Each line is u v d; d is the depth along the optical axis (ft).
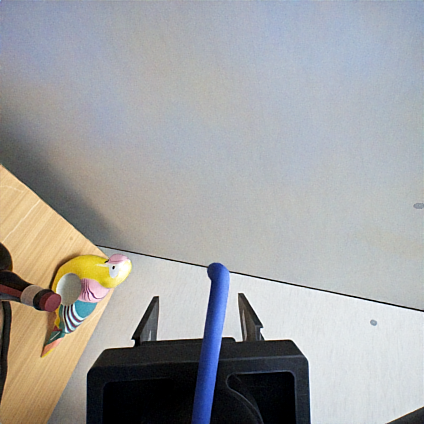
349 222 0.956
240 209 1.089
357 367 1.246
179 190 1.110
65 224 1.345
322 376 1.257
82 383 1.485
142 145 0.957
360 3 0.487
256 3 0.531
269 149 0.802
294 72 0.610
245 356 0.456
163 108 0.799
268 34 0.566
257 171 0.890
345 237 1.031
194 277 1.666
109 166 1.123
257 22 0.555
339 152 0.740
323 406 1.200
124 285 1.749
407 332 1.274
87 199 1.428
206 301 1.568
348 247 1.077
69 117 0.956
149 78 0.733
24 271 1.193
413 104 0.592
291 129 0.727
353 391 1.204
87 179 1.262
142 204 1.295
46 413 1.373
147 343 0.537
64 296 1.303
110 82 0.783
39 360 1.305
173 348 0.488
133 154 1.013
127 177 1.148
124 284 1.752
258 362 0.453
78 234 1.418
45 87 0.876
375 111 0.626
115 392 0.481
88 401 0.435
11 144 1.215
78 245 1.425
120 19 0.633
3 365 1.141
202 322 1.510
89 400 0.435
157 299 0.753
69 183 1.345
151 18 0.611
